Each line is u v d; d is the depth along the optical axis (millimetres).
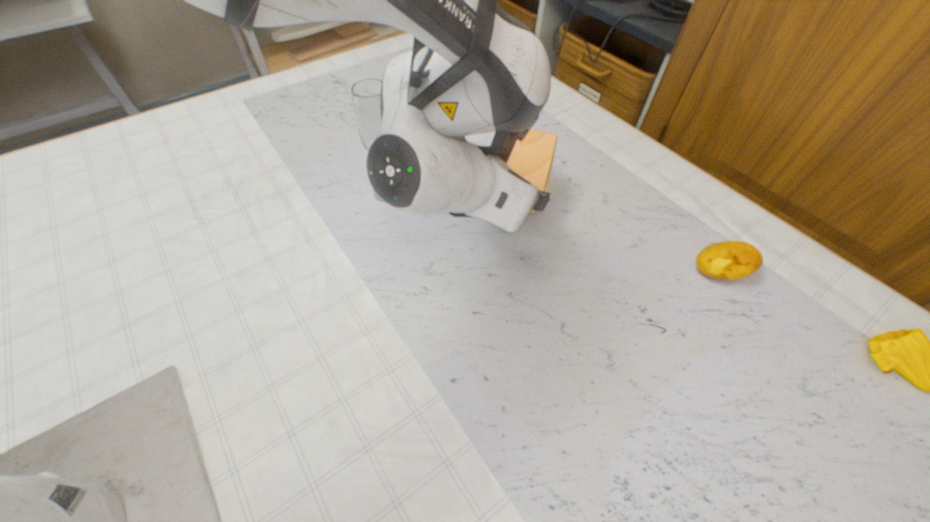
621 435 510
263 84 1003
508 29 340
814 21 704
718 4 807
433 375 555
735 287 646
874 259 799
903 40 630
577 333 595
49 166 813
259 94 976
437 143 398
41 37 1579
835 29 687
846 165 762
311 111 930
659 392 543
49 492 398
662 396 540
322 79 1014
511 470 485
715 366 566
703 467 489
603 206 753
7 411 525
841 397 541
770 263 679
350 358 572
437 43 301
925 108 645
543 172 658
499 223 496
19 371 558
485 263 671
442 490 474
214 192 772
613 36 1559
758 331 600
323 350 579
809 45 724
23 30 1215
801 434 513
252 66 2000
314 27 1839
